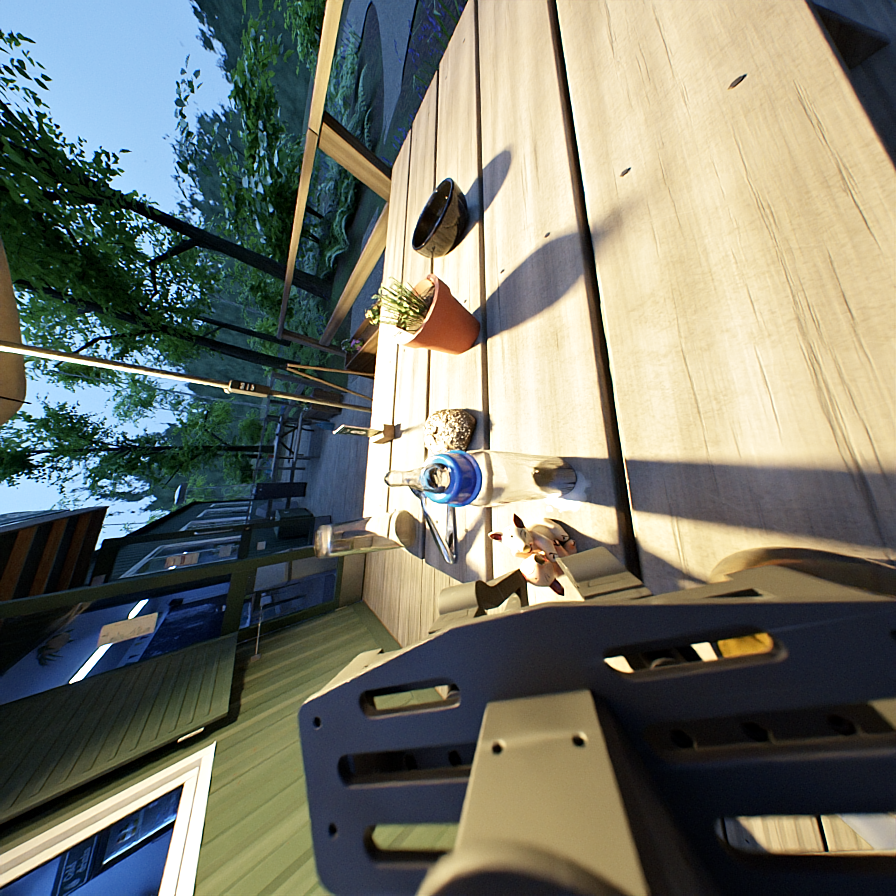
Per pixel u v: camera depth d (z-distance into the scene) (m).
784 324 0.141
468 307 0.387
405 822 0.053
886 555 0.109
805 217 0.140
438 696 1.280
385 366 0.642
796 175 0.145
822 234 0.135
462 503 0.143
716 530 0.150
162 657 1.366
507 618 0.059
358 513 2.641
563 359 0.246
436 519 0.373
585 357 0.229
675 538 0.164
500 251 0.346
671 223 0.191
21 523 1.801
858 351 0.122
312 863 0.739
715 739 0.051
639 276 0.203
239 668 1.460
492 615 0.062
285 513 4.452
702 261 0.173
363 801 0.057
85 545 2.518
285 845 0.768
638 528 0.180
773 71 0.159
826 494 0.123
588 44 0.278
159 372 0.876
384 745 0.059
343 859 0.055
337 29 0.667
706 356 0.164
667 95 0.206
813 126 0.143
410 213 0.661
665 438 0.175
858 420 0.119
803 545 0.126
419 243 0.477
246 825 0.811
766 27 0.165
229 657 1.398
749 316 0.152
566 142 0.284
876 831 0.357
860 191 0.128
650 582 0.170
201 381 0.948
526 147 0.335
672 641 0.057
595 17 0.276
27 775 0.874
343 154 0.939
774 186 0.151
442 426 0.332
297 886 0.698
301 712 0.069
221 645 1.476
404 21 3.344
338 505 3.288
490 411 0.316
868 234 0.124
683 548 0.160
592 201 0.246
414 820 0.053
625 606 0.052
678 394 0.173
